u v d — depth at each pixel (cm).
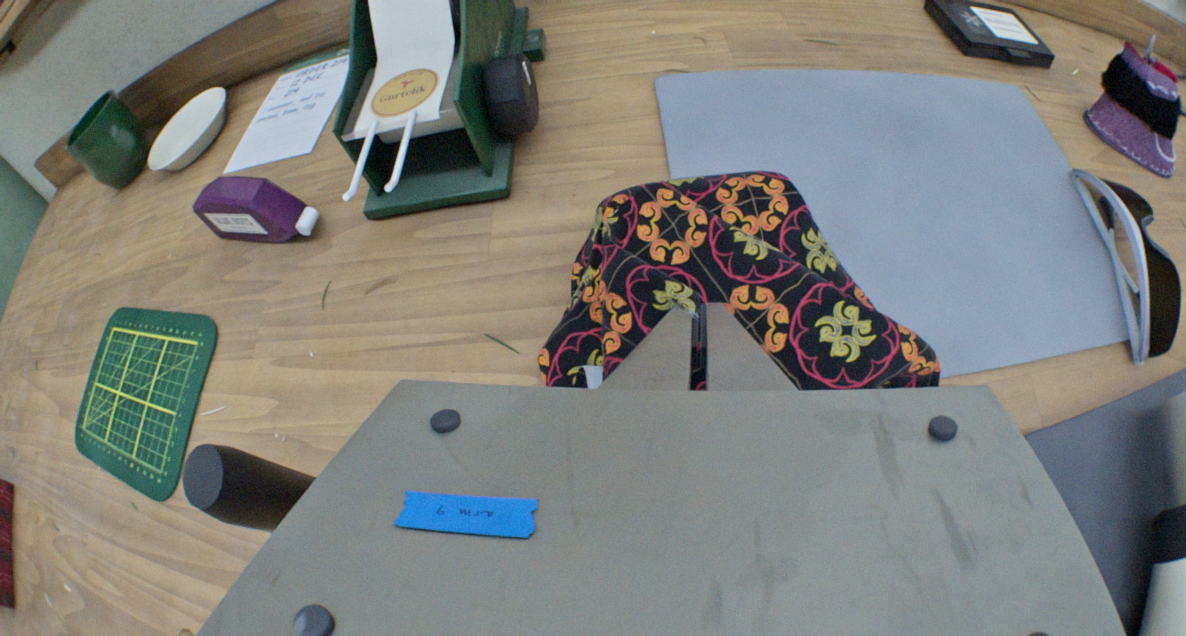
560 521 7.4
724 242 21.0
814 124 27.7
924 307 21.7
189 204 35.3
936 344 20.8
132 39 35.6
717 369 13.8
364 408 24.1
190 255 32.2
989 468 6.8
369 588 6.2
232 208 27.0
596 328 22.2
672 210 22.0
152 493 23.2
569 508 7.6
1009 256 21.9
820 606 5.4
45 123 40.3
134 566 21.3
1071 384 18.4
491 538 7.1
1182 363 16.3
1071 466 16.3
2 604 17.8
